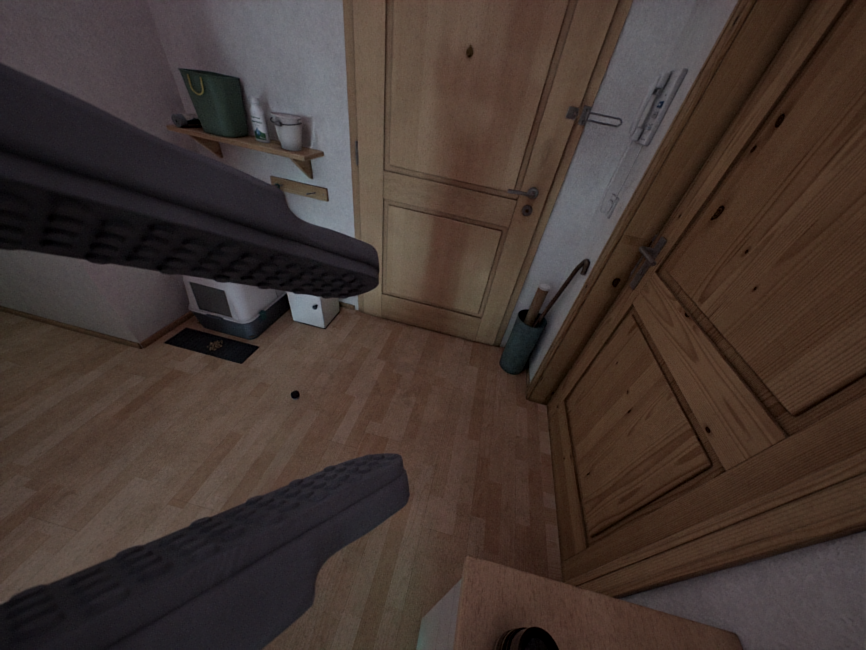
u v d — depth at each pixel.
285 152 1.365
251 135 1.508
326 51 1.246
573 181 1.364
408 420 1.516
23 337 1.528
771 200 0.652
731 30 0.736
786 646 0.365
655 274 1.000
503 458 1.440
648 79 1.108
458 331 2.033
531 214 1.462
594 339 1.328
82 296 1.405
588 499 1.065
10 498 1.032
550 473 1.420
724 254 0.742
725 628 0.435
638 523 0.797
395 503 0.063
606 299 1.241
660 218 1.014
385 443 1.403
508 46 1.107
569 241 1.536
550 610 0.403
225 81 1.287
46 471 1.108
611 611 0.413
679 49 1.002
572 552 1.077
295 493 0.056
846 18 0.591
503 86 1.181
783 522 0.388
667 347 0.856
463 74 1.183
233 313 1.622
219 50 1.319
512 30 1.079
